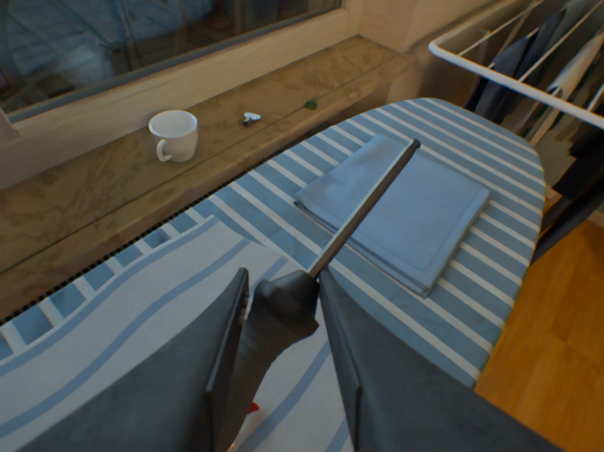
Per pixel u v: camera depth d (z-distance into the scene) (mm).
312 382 308
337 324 115
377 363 92
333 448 278
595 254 1609
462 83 1433
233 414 139
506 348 1273
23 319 320
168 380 84
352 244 408
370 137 550
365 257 401
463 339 348
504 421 71
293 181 470
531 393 1178
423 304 369
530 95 662
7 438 261
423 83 1070
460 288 386
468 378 324
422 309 365
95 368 298
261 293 154
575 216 876
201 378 86
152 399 77
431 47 746
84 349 308
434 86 1171
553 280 1491
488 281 396
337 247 172
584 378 1227
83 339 313
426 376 86
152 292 349
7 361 295
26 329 314
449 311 367
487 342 348
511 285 395
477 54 1353
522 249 431
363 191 466
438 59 1049
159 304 341
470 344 345
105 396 78
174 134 525
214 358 96
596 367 1258
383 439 69
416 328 351
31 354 301
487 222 455
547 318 1369
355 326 112
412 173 499
